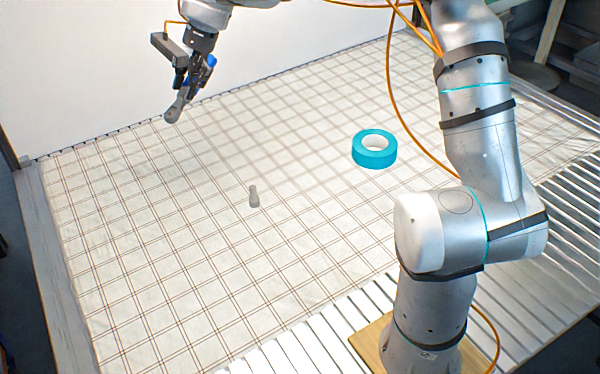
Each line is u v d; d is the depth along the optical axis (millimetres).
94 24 1426
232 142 1556
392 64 1880
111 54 1499
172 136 1598
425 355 864
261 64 1816
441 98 752
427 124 1573
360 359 983
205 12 1012
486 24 708
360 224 1260
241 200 1351
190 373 978
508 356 984
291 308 1080
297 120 1629
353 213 1291
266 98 1744
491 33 709
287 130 1589
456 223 689
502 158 703
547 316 1034
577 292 1074
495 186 707
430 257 692
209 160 1493
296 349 1007
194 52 1097
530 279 1106
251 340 1027
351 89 1759
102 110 1580
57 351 1032
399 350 905
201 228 1279
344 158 1465
